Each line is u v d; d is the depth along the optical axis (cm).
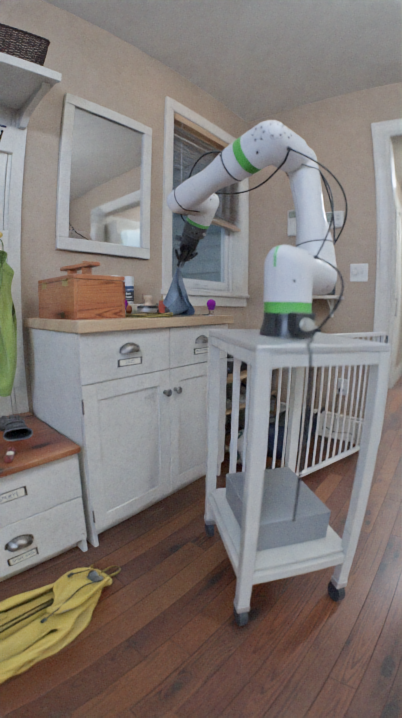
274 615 81.8
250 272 247.4
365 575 93.7
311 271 83.5
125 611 83.4
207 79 174.8
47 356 115.2
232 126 215.1
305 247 95.3
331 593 86.1
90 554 107.5
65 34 111.7
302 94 183.7
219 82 177.7
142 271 171.0
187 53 149.2
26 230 121.3
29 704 49.5
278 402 139.9
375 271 186.0
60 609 71.9
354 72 151.0
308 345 65.5
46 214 126.7
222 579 97.8
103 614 81.5
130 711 52.1
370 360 71.3
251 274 247.0
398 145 232.0
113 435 112.3
